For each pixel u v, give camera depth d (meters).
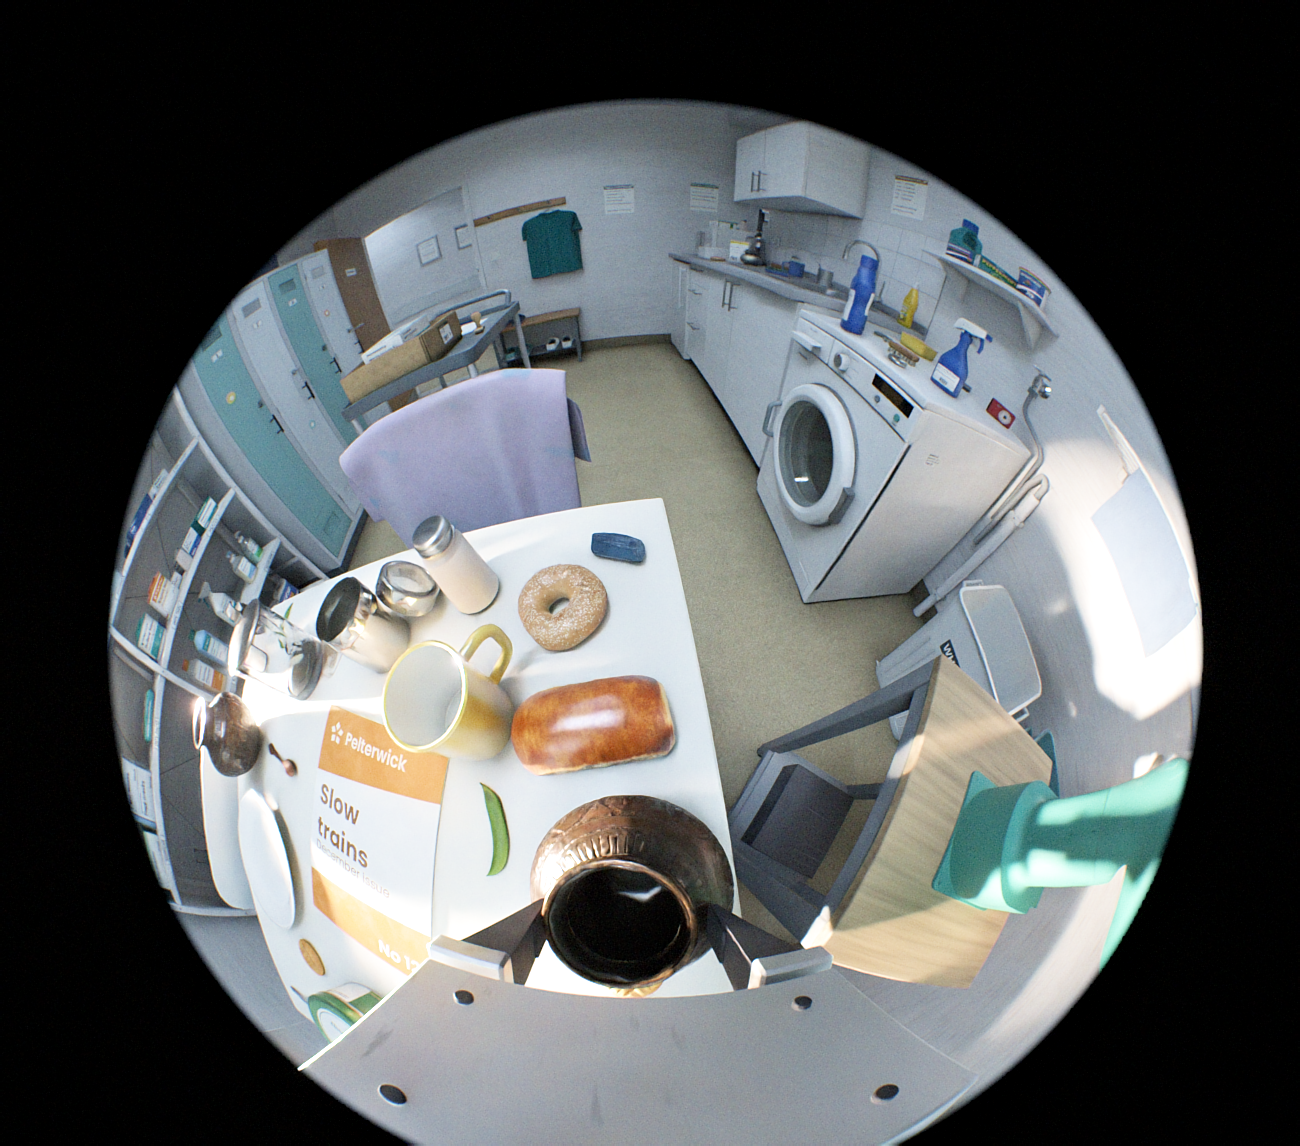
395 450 0.451
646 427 1.591
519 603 0.310
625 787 0.268
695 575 1.218
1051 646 0.520
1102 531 0.162
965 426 0.416
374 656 0.271
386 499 0.538
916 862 0.209
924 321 0.545
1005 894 0.122
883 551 0.883
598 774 0.272
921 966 0.159
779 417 0.918
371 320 0.981
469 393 0.418
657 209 0.934
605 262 1.386
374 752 0.267
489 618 0.327
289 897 0.172
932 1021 0.179
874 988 0.383
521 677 0.303
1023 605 0.625
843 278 0.758
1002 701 0.676
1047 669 0.540
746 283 0.805
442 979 0.054
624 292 1.680
